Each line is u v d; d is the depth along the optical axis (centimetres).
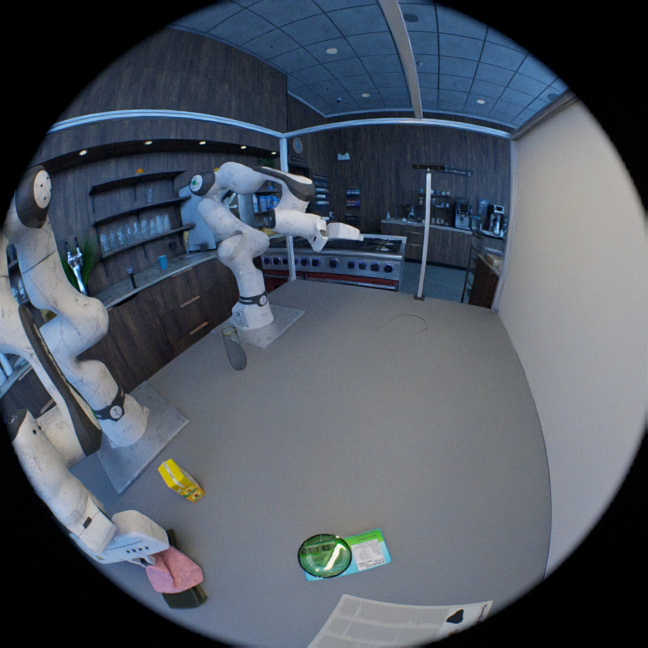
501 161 292.5
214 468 38.8
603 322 20.2
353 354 75.2
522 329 64.9
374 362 70.9
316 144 398.0
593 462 12.2
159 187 152.5
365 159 428.4
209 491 33.5
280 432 49.1
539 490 22.9
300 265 177.9
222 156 209.4
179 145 138.8
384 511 30.9
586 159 14.2
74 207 76.1
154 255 172.9
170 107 95.7
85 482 21.7
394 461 40.8
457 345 75.5
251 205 203.7
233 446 44.7
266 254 184.7
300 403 57.3
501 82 107.5
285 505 33.0
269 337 84.2
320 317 98.9
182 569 14.3
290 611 12.4
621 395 10.9
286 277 183.5
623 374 11.6
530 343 56.8
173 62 60.2
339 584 18.1
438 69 144.5
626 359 11.4
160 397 54.9
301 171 499.9
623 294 13.2
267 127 217.0
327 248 166.2
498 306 95.4
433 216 435.6
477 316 94.2
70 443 12.1
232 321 94.9
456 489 31.8
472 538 20.9
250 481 37.2
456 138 314.7
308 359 73.8
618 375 13.1
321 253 163.1
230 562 20.2
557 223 38.1
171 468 28.4
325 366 70.4
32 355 9.1
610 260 16.6
